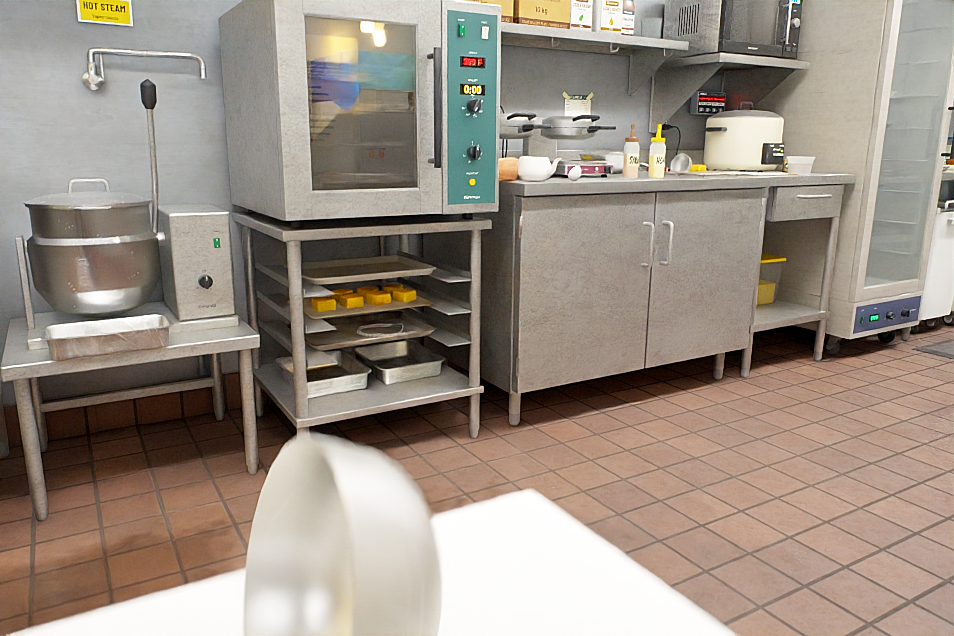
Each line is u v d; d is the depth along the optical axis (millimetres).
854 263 3364
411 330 2589
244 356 2160
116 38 2350
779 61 3300
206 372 2702
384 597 164
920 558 1821
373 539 167
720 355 3170
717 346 3017
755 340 3852
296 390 2175
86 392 2526
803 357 3547
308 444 206
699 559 1810
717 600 1648
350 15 1955
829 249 3359
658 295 2779
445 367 2714
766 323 3208
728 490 2174
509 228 2445
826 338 3591
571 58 3269
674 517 2014
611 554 281
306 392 2188
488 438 2546
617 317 2693
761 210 2981
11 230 2312
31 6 2218
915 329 3982
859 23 3217
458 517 308
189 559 1793
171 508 2045
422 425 2660
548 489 2173
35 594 1650
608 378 3209
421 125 2126
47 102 2290
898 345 3773
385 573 166
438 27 2090
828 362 3468
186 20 2443
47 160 2322
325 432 2589
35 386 2353
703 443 2516
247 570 222
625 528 1955
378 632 161
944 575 1749
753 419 2739
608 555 280
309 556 230
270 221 2275
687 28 3306
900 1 3097
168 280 2271
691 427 2658
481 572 269
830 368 3375
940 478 2261
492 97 2226
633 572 269
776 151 3302
